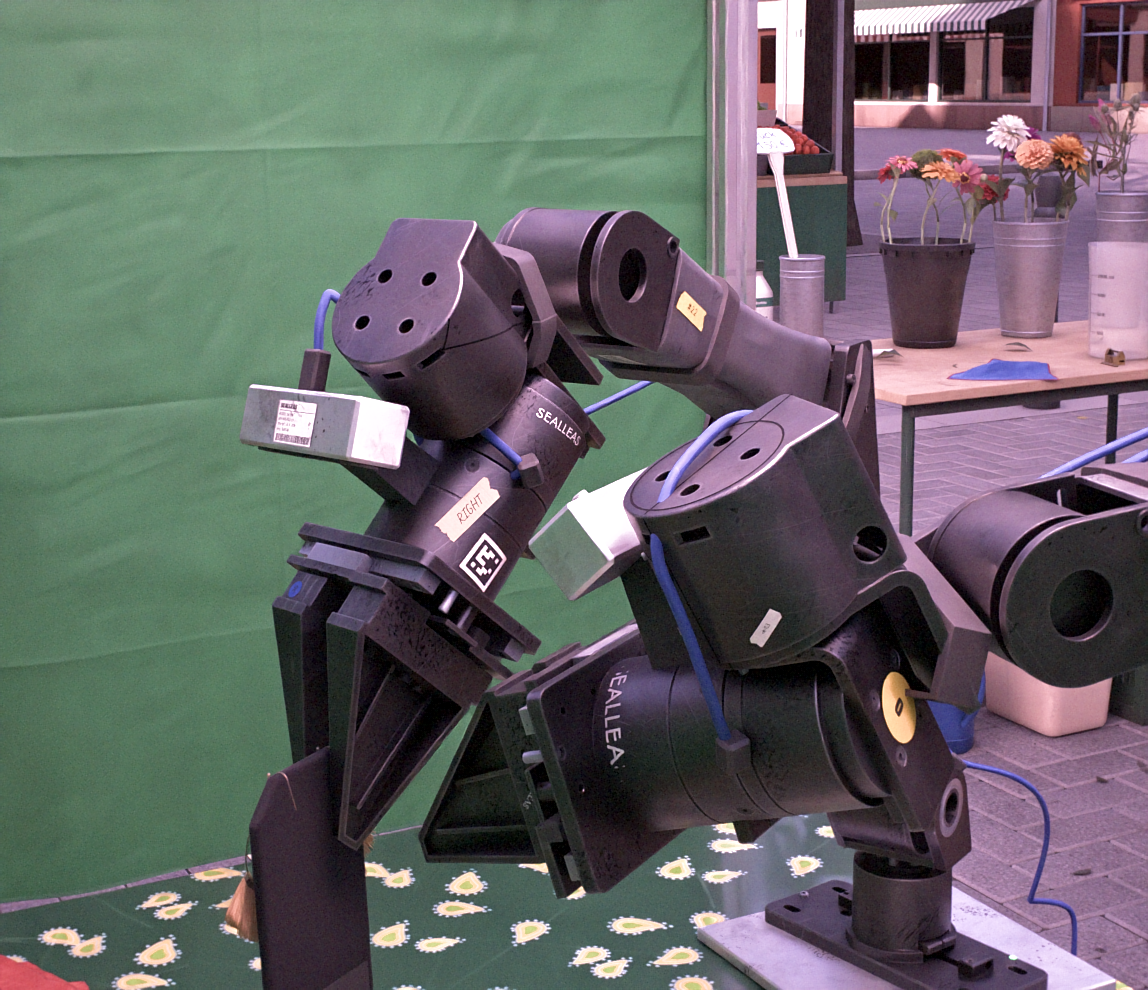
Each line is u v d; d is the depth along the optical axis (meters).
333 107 1.365
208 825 1.425
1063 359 3.797
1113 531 0.623
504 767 0.701
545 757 0.638
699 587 0.591
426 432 0.774
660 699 0.642
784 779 0.615
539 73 1.443
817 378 0.996
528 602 1.518
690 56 1.497
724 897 1.359
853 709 0.604
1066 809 3.427
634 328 0.847
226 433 1.378
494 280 0.766
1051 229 4.036
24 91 1.265
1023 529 0.628
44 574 1.328
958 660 0.617
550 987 1.228
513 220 0.854
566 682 0.649
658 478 0.615
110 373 1.326
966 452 6.662
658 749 0.638
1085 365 3.715
